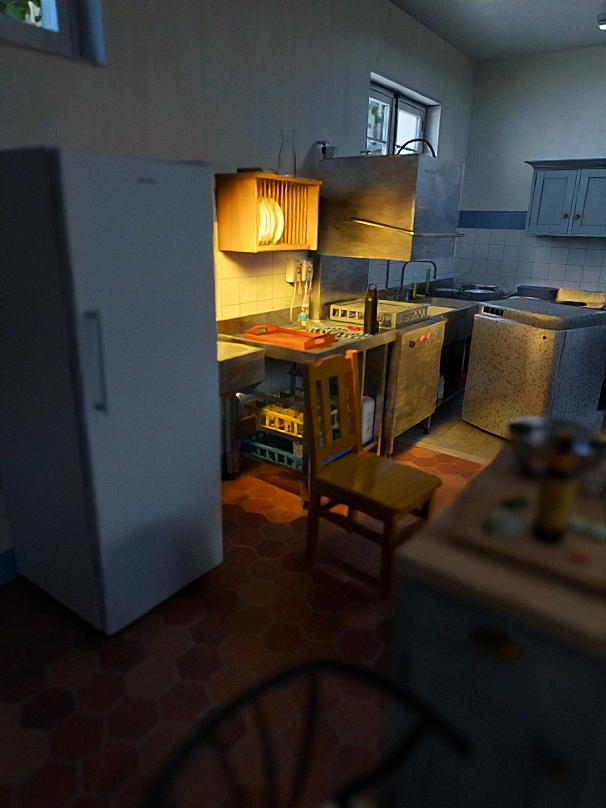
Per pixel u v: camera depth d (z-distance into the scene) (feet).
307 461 9.589
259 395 10.145
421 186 10.325
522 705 3.330
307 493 9.774
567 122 15.958
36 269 5.577
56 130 7.006
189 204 6.218
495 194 17.584
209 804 4.866
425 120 16.008
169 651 6.572
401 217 10.466
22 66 6.529
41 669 6.260
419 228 10.620
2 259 5.928
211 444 7.349
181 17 8.156
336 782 5.090
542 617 3.028
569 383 12.394
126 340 5.899
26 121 6.691
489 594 3.188
